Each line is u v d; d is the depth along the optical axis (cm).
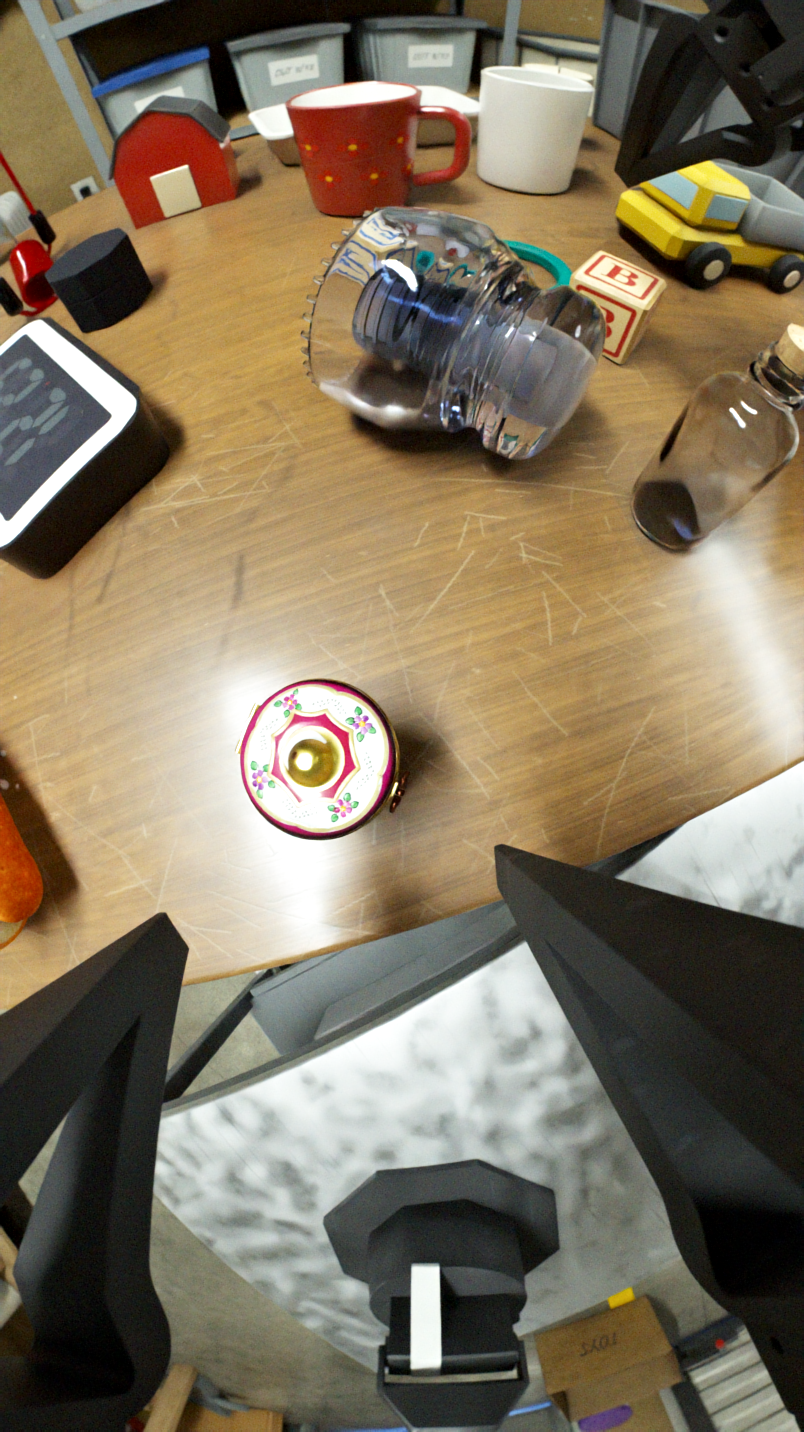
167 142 16.3
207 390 19.1
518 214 22.5
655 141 8.4
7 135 44.0
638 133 8.1
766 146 5.6
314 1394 55.1
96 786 16.0
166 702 16.6
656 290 16.0
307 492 18.0
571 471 18.4
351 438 18.5
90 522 17.0
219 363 19.4
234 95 65.3
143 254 22.0
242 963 15.1
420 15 43.8
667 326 20.5
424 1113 29.5
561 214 22.7
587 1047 5.4
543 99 14.8
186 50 40.3
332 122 14.3
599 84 22.4
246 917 15.4
